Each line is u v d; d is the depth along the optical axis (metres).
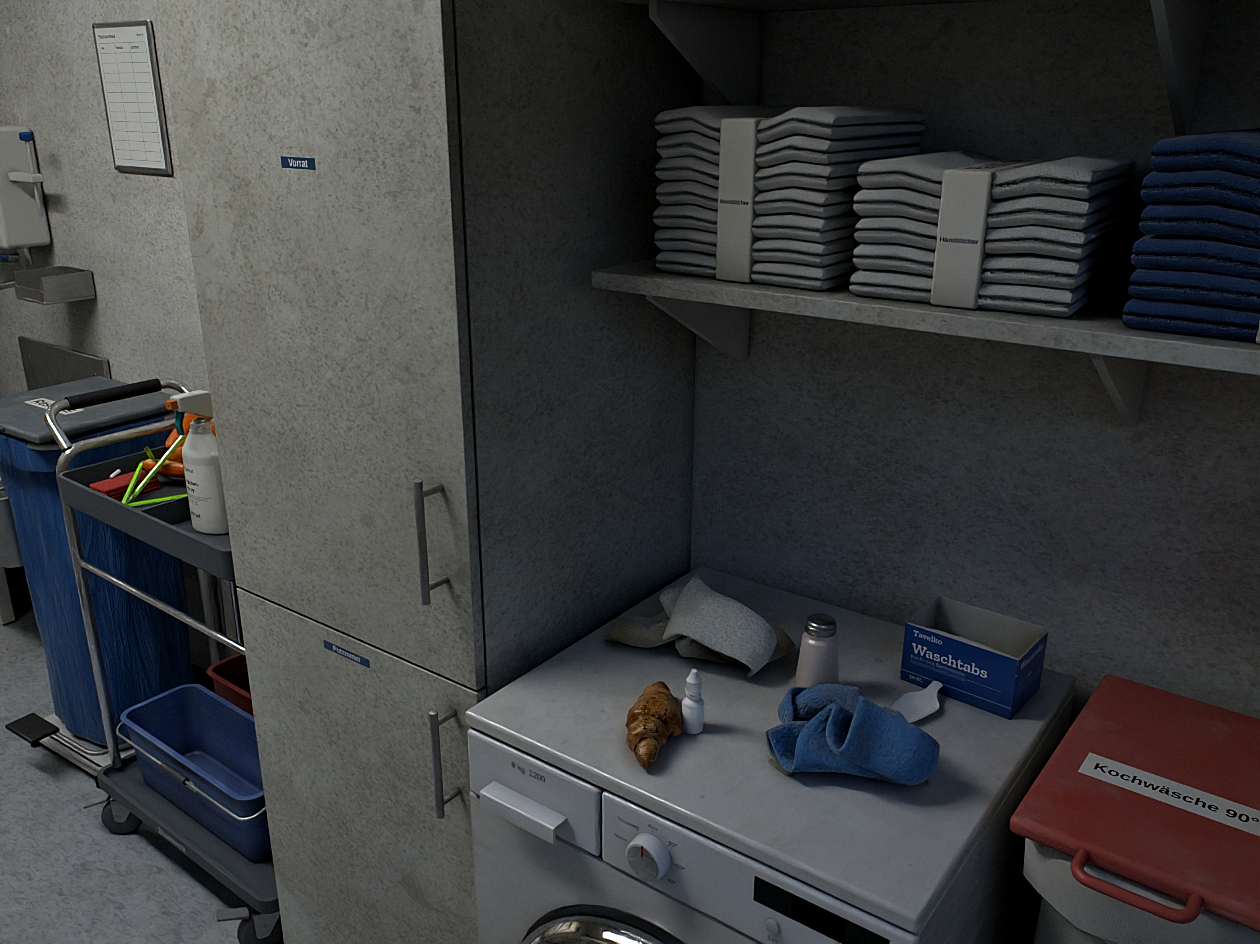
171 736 2.403
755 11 1.438
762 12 1.454
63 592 2.465
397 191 1.242
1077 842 1.044
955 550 1.508
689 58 1.347
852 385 1.534
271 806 1.842
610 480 1.558
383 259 1.288
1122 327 1.030
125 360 2.758
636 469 1.608
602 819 1.232
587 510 1.526
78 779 2.594
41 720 2.574
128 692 2.586
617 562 1.618
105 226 2.636
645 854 1.172
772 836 1.111
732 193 1.238
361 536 1.470
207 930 2.128
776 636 1.453
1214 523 1.294
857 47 1.396
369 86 1.222
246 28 1.323
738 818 1.139
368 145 1.250
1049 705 1.350
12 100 2.739
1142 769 1.154
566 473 1.468
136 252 2.584
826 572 1.647
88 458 2.343
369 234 1.291
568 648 1.486
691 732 1.285
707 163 1.260
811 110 1.161
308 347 1.425
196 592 2.869
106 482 2.147
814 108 1.178
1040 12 1.256
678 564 1.769
